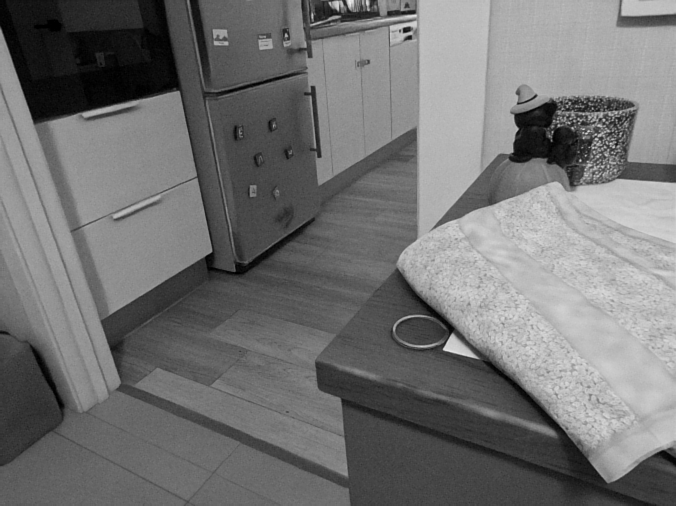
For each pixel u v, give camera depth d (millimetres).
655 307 224
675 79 470
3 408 1277
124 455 1309
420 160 615
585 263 264
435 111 581
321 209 2768
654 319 217
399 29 3233
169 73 1706
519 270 262
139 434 1370
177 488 1206
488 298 247
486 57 531
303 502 1147
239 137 1887
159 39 1651
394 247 2281
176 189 1815
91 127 1494
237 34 1806
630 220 376
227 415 1410
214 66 1732
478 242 291
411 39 3437
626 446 178
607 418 186
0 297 1415
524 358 218
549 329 223
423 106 585
